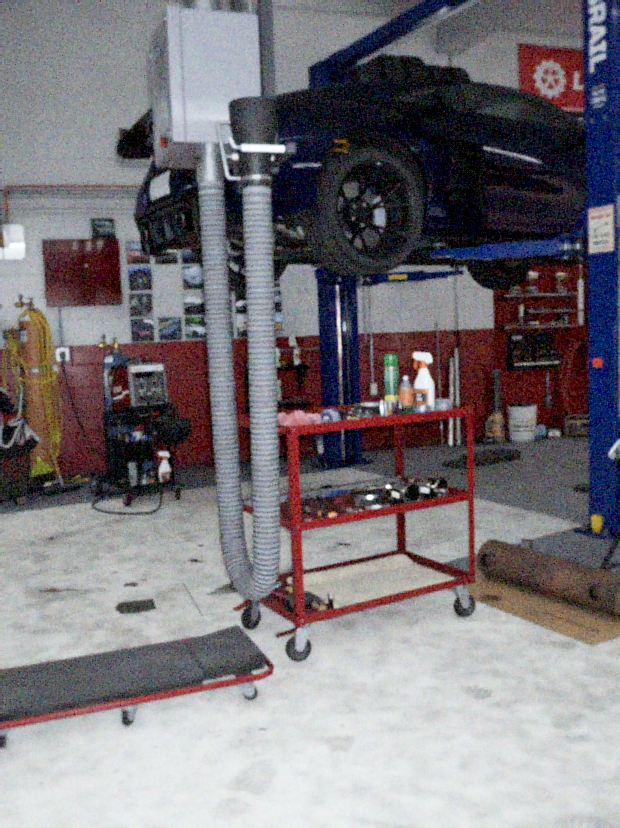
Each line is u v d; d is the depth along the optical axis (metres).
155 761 2.297
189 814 2.032
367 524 5.008
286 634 2.935
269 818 2.004
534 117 8.265
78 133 6.905
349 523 5.052
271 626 3.333
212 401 2.811
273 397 2.521
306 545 4.574
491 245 4.692
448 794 2.077
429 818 1.977
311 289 7.679
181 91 2.514
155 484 5.878
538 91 8.250
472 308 8.166
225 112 2.562
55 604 3.706
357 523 5.044
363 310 7.862
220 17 2.532
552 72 8.282
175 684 2.578
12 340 6.873
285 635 2.935
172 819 2.013
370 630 3.246
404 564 3.572
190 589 3.850
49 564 4.374
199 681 2.606
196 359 7.389
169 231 4.721
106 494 6.283
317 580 3.373
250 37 2.567
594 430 4.583
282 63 7.411
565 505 5.301
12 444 6.062
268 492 2.549
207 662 2.692
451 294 8.146
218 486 2.830
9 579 4.121
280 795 2.104
